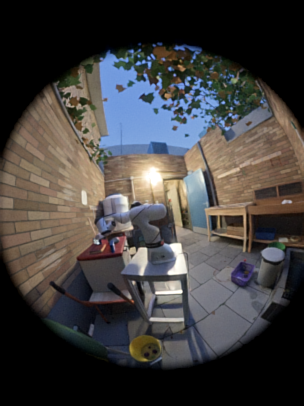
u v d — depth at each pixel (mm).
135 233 2577
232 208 1364
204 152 2291
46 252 304
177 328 339
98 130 2101
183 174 3227
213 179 2253
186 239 2616
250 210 1014
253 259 815
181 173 3206
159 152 3628
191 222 3260
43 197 369
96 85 635
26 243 158
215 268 1060
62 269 398
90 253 610
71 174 798
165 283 1032
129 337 247
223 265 1047
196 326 315
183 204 4064
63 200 643
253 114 649
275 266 294
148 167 2850
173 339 230
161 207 568
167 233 2497
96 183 1762
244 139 1068
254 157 1021
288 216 539
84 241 931
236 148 1334
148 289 944
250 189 1290
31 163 209
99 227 683
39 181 317
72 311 222
